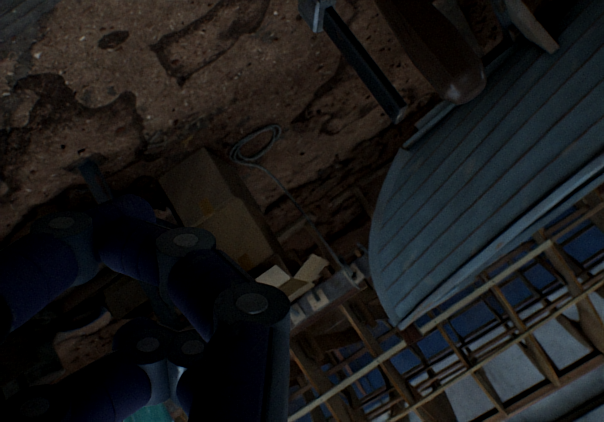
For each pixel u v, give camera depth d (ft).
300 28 6.958
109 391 0.620
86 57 5.420
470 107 8.263
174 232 0.621
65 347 12.085
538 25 7.187
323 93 8.746
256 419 0.395
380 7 1.092
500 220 7.210
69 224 0.626
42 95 5.525
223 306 0.504
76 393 0.605
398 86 10.093
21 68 5.107
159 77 6.259
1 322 0.523
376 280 9.105
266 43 6.828
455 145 8.186
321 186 12.506
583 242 22.807
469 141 7.945
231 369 0.432
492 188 7.376
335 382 23.868
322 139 10.285
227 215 7.914
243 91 7.446
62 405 0.588
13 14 1.366
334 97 9.007
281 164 10.213
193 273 0.557
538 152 6.928
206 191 7.927
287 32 6.877
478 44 9.830
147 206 0.698
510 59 8.090
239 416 0.394
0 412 0.579
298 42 7.191
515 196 7.068
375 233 9.139
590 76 6.636
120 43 5.508
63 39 5.079
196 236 0.611
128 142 6.927
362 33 7.795
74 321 8.804
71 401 0.597
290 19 6.690
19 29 1.411
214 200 7.871
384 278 8.987
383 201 9.103
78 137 6.318
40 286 0.568
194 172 8.027
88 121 6.202
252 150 9.075
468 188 7.719
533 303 17.237
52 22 4.871
